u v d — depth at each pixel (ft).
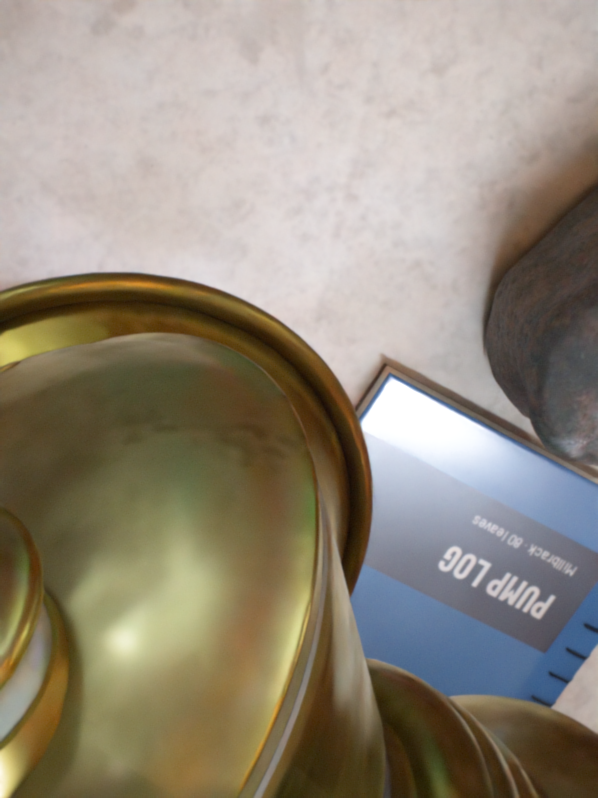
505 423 1.596
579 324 1.364
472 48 1.456
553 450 1.420
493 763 0.392
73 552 0.298
